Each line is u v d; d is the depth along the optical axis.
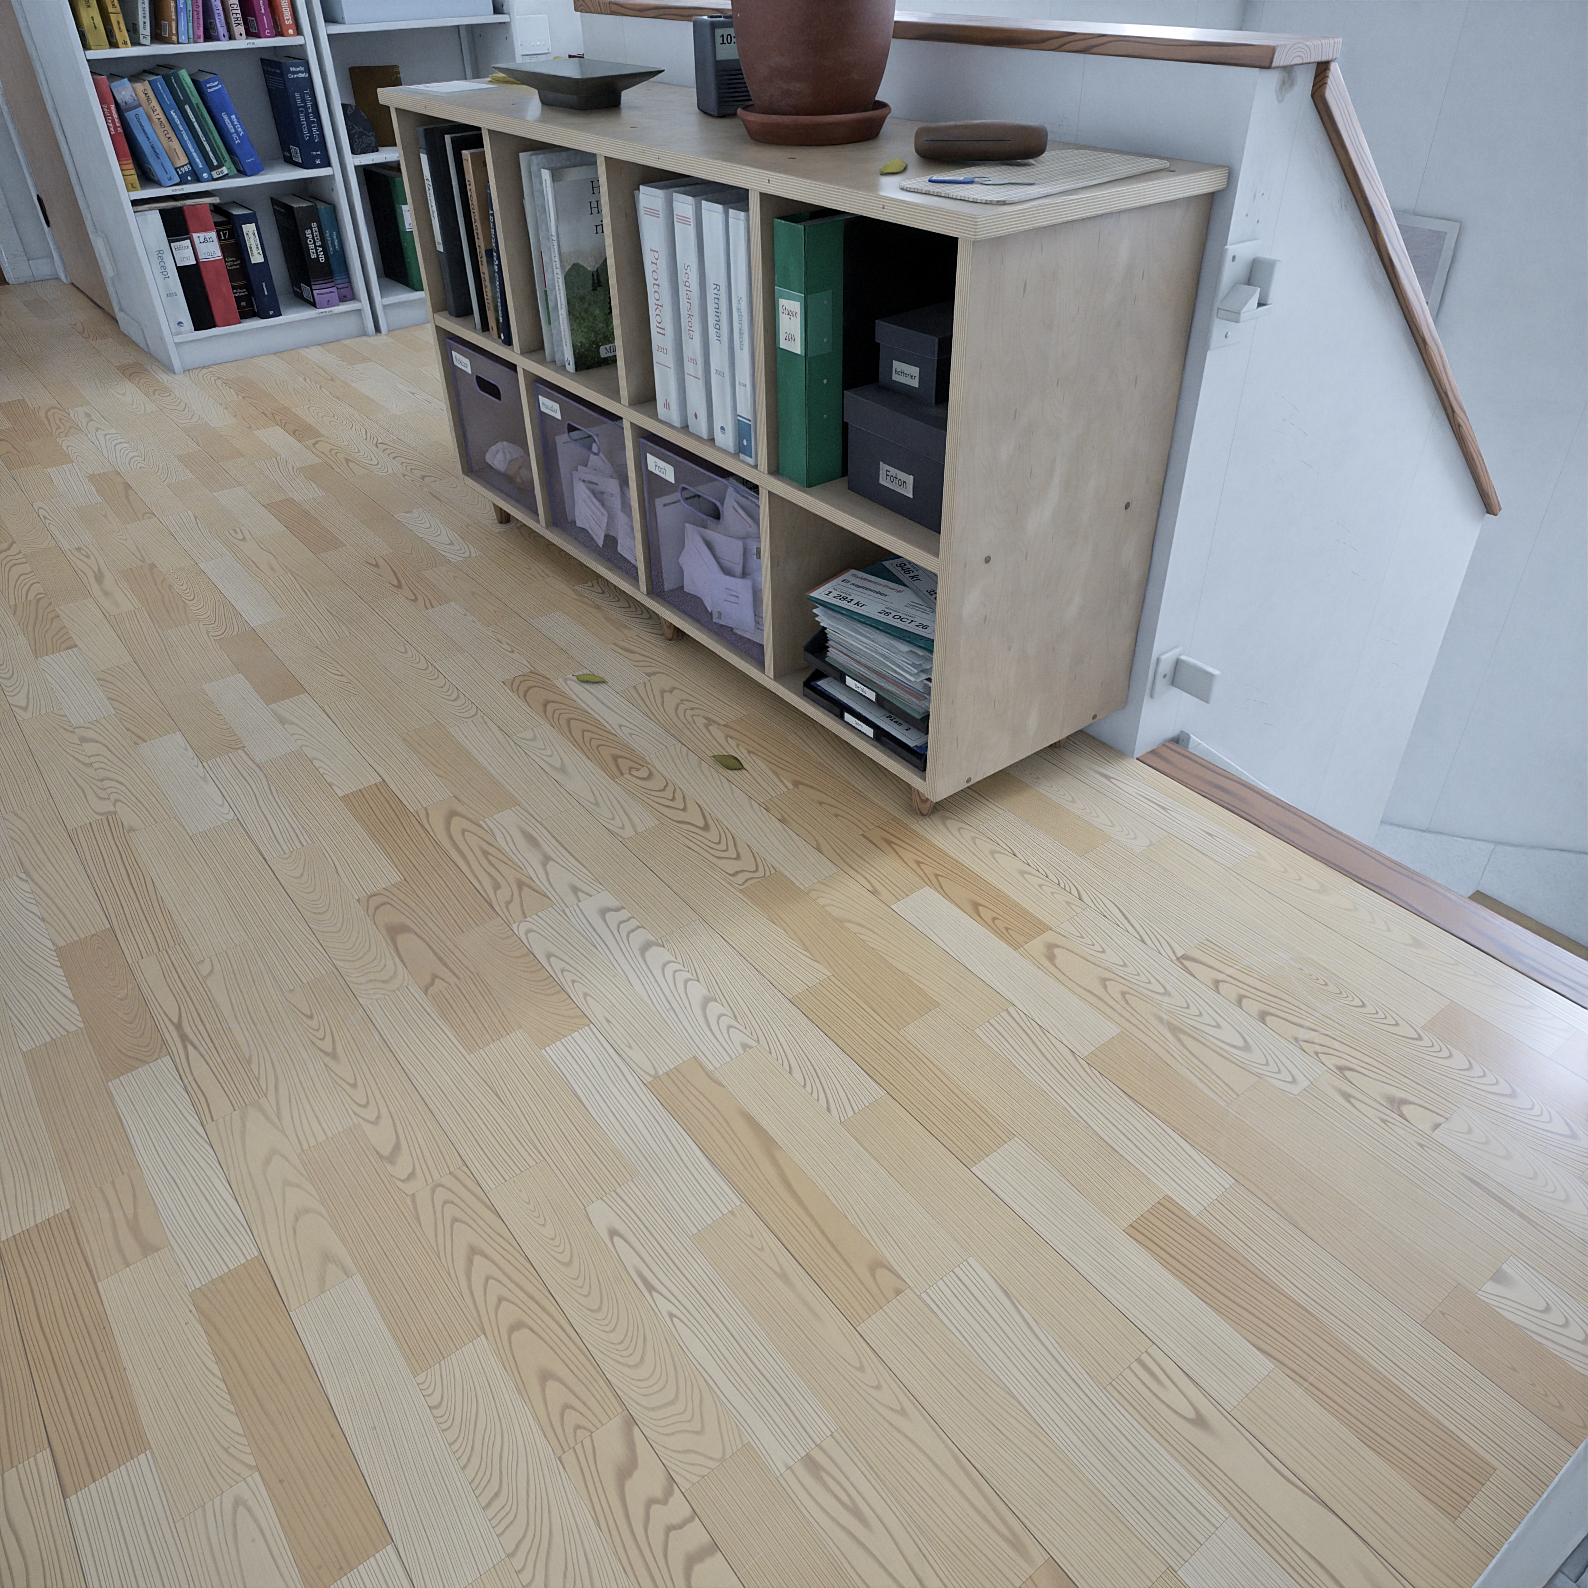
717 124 1.669
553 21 3.861
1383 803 2.539
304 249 3.482
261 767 1.820
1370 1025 1.363
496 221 1.964
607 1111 1.285
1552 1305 1.089
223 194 3.530
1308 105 1.351
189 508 2.633
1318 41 1.290
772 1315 1.095
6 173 4.169
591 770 1.798
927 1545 0.939
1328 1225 1.159
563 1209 1.189
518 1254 1.149
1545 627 3.078
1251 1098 1.283
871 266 1.472
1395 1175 1.203
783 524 1.673
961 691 1.504
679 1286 1.120
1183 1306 1.095
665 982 1.438
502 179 1.924
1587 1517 0.620
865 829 1.670
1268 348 1.521
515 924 1.526
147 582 2.340
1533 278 2.808
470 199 2.037
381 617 2.205
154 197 3.293
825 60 1.438
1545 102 2.662
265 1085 1.322
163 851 1.660
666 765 1.805
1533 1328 1.072
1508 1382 1.033
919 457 1.428
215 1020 1.402
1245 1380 1.039
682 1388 1.042
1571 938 3.309
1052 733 1.677
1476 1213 1.166
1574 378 2.817
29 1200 1.208
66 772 1.819
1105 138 1.451
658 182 1.631
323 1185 1.216
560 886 1.584
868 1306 1.100
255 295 3.458
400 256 3.727
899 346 1.438
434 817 1.711
